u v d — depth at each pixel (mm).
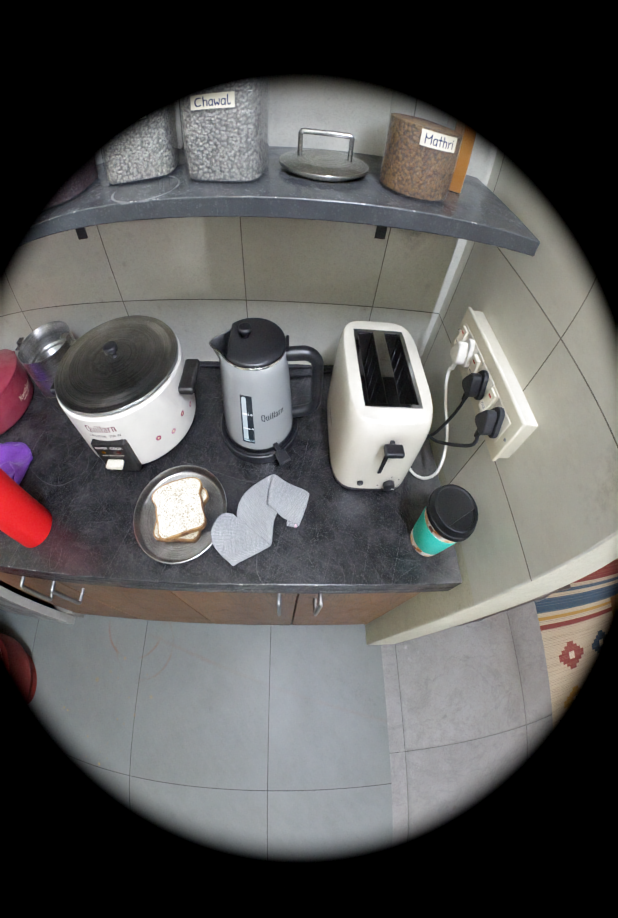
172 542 565
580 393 326
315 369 560
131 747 1014
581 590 1380
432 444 733
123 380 516
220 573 546
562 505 355
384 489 608
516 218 374
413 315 702
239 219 541
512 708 1133
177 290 649
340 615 991
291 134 434
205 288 648
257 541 565
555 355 364
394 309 692
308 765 1036
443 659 1233
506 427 427
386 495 640
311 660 1216
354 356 556
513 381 439
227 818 928
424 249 581
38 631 1172
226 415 616
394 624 948
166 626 1242
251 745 1059
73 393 500
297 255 598
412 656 1237
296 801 974
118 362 536
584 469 322
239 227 552
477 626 1301
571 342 335
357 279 637
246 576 546
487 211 367
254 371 500
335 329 736
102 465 636
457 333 562
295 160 365
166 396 545
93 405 491
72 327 701
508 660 1230
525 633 1286
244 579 544
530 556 409
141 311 684
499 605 556
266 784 998
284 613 947
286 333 744
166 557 551
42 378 602
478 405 485
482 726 1104
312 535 590
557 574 380
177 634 1230
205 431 693
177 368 558
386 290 655
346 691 1166
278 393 556
